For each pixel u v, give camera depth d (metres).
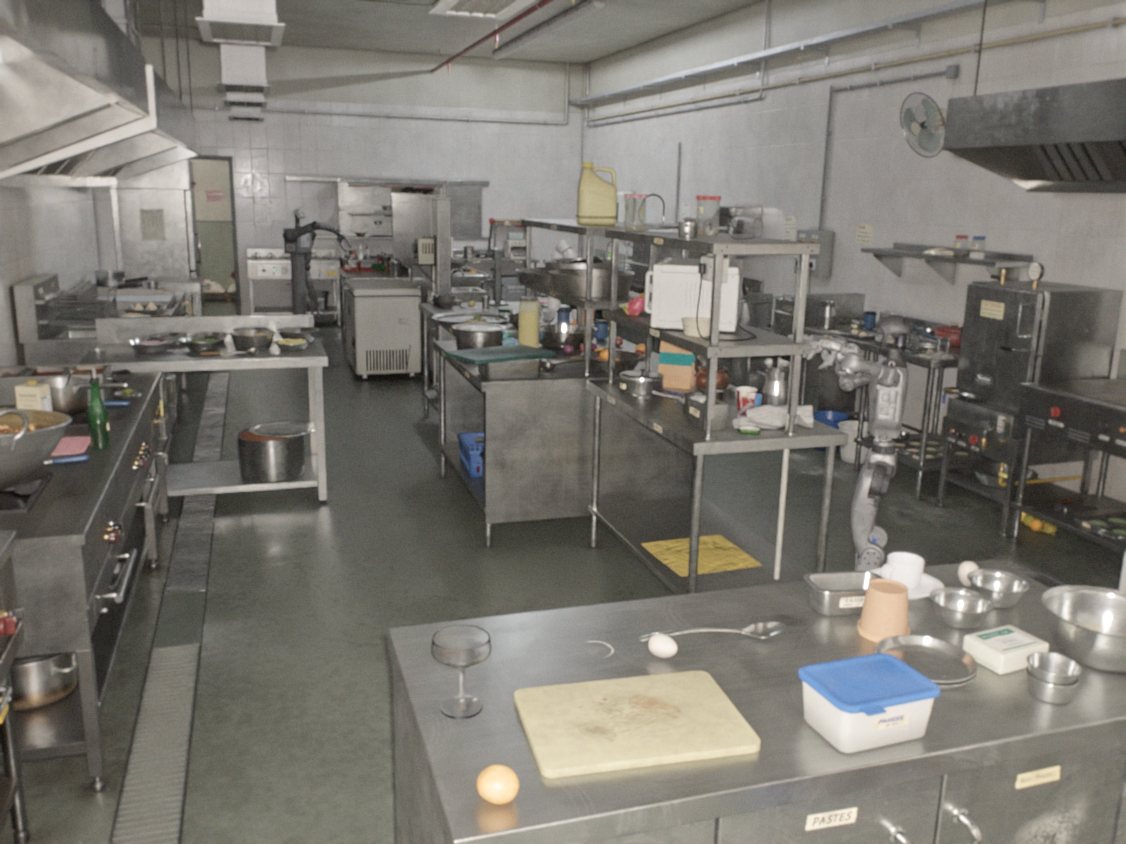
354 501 5.561
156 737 3.161
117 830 2.725
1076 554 4.982
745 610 2.057
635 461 5.025
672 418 4.011
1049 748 1.623
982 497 5.900
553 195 13.369
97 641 3.441
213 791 2.885
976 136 5.010
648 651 1.864
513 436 4.787
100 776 2.875
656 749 1.512
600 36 10.739
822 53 7.702
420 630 1.930
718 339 3.731
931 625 2.005
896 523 5.394
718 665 1.815
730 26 9.130
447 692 1.696
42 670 2.975
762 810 1.483
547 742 1.524
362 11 9.528
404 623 4.023
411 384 8.887
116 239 8.826
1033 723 1.638
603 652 1.856
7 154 4.171
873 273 7.211
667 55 10.519
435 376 8.846
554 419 4.833
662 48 10.635
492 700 1.673
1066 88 4.445
